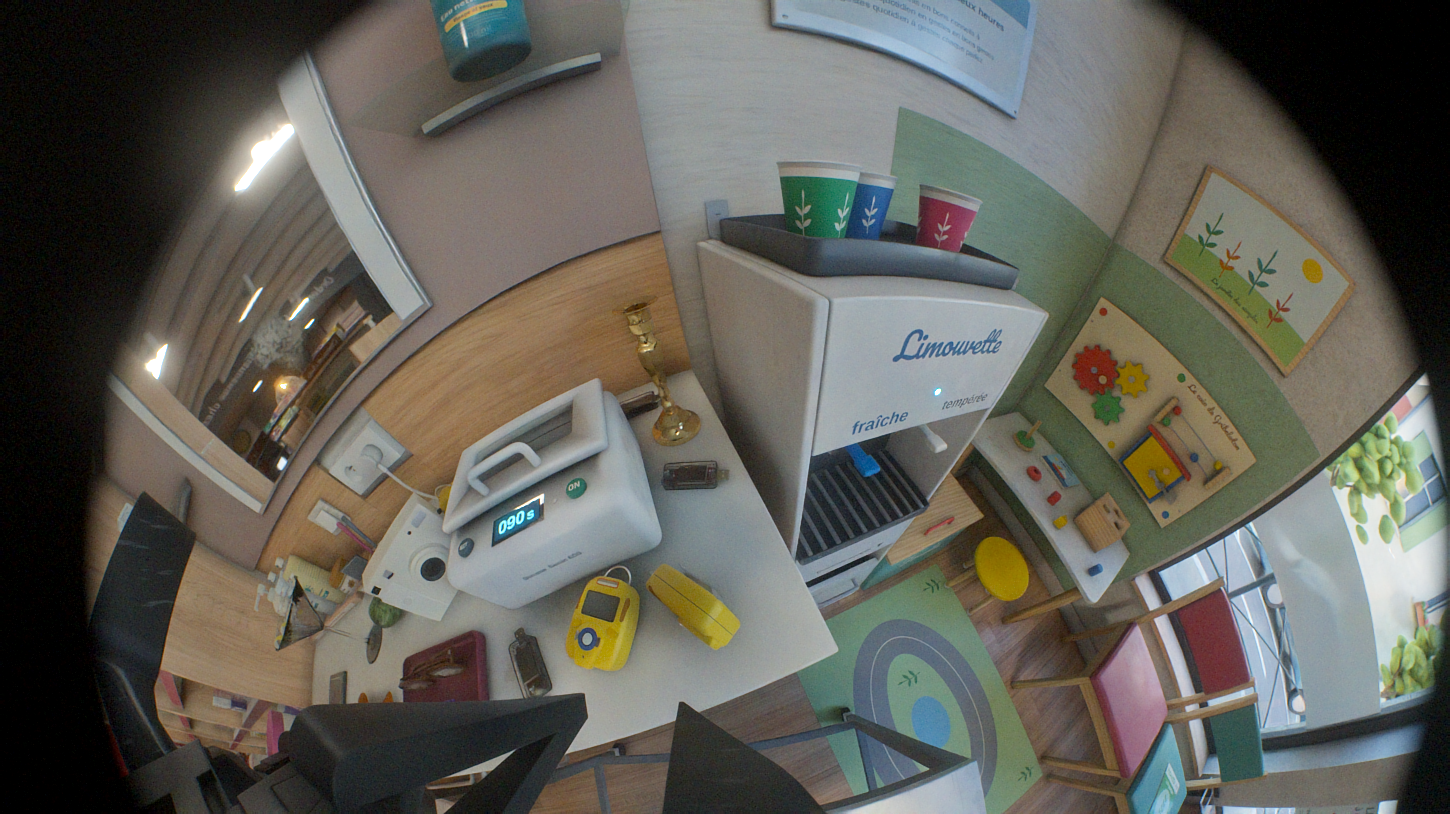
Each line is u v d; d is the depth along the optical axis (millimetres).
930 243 197
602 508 202
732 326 284
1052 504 769
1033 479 815
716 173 192
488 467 173
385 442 227
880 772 887
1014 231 301
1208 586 338
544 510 194
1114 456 642
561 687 235
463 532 191
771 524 303
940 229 177
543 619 264
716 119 126
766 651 250
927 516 923
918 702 988
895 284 161
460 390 265
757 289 190
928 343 191
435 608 250
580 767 657
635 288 288
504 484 193
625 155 131
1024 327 195
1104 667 568
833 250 141
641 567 287
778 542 294
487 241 140
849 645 1099
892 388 228
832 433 255
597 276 252
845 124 146
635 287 287
